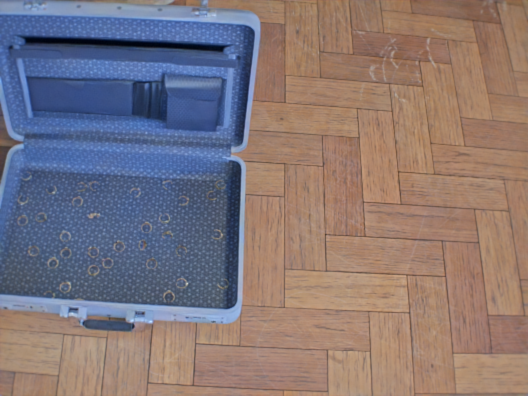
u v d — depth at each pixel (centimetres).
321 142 153.0
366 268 139.1
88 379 123.6
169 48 125.4
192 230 139.6
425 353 131.2
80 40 123.8
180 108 133.6
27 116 138.9
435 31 172.7
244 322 131.6
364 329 132.7
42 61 126.6
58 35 122.9
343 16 172.3
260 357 128.5
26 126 140.5
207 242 138.6
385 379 128.1
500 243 144.3
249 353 128.7
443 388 128.0
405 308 135.5
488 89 164.9
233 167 144.3
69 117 138.1
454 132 157.5
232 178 146.1
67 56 125.7
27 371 123.2
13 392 121.0
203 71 128.9
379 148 153.5
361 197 147.0
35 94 132.7
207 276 135.0
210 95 130.8
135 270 134.4
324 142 153.0
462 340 133.0
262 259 138.3
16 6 115.1
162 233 138.7
